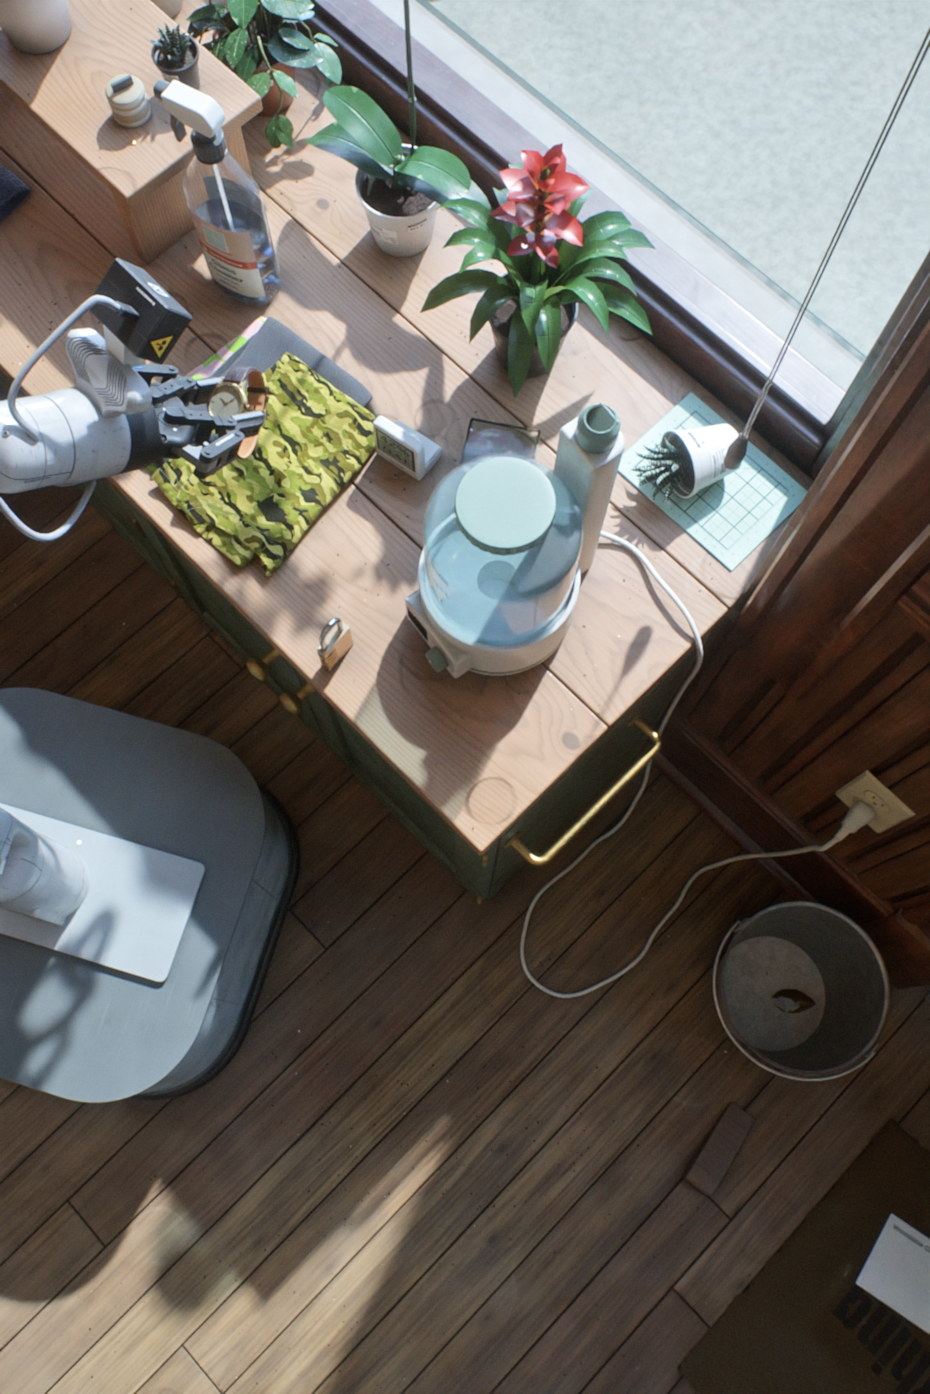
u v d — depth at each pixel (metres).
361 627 1.272
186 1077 1.579
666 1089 1.687
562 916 1.759
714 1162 1.636
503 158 1.378
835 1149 1.664
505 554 1.031
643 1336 1.593
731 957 1.736
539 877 1.777
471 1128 1.671
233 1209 1.639
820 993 1.721
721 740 1.633
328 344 1.376
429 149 1.282
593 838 1.794
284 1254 1.622
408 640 1.268
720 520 1.307
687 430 1.275
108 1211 1.638
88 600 1.907
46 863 1.310
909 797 1.286
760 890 1.771
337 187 1.441
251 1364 1.587
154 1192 1.646
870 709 1.211
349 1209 1.640
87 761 1.521
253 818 1.500
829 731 1.325
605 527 1.308
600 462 1.034
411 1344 1.590
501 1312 1.602
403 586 1.286
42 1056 1.414
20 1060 1.412
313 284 1.400
